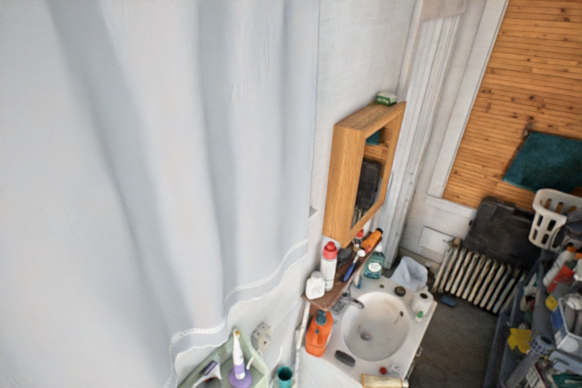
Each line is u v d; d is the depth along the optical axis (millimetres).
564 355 1384
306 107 780
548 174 2058
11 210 357
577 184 1994
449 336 2478
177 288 676
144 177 519
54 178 371
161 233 588
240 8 527
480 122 2222
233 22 538
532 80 1960
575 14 1734
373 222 1923
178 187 542
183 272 655
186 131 489
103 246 447
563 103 1922
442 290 2813
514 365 1748
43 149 354
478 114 2208
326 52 914
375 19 1086
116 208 448
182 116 476
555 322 1433
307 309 1466
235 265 825
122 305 500
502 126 2156
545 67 1899
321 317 1414
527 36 1886
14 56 311
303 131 809
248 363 1025
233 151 663
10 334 425
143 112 473
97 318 468
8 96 318
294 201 901
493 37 1975
